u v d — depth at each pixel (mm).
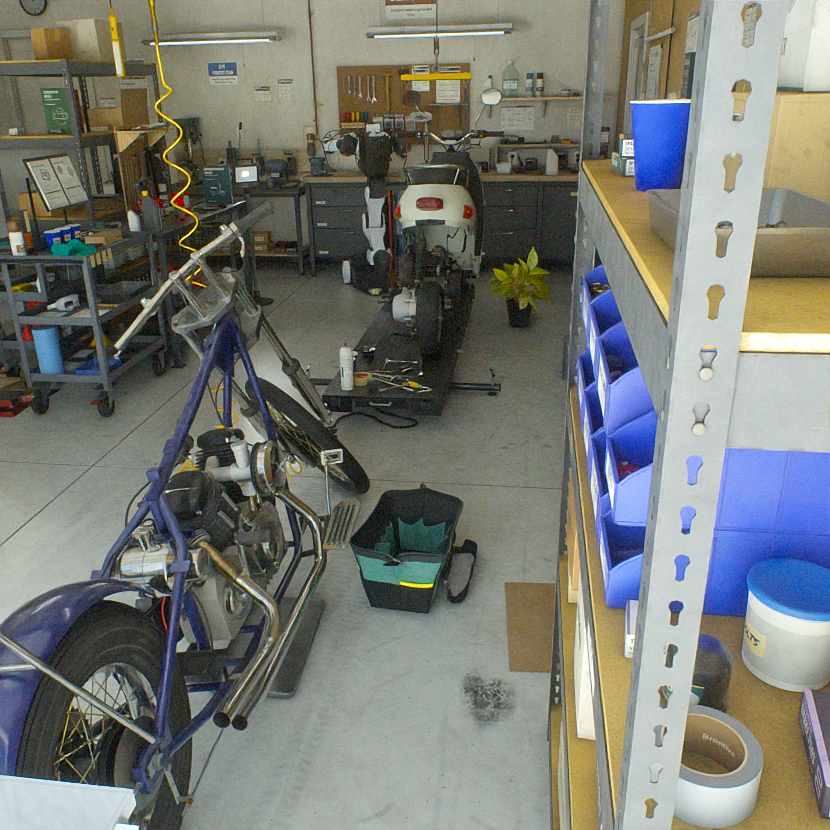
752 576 889
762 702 859
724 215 464
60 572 2941
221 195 5927
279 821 1922
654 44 5013
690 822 720
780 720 835
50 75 5578
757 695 869
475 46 7071
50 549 3091
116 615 1712
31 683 1412
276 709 2268
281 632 2226
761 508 932
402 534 2980
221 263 8115
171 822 1804
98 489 3550
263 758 2103
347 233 7301
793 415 505
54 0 7448
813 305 546
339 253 7383
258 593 2148
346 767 2070
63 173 4463
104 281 5240
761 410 507
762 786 758
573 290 1674
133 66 5519
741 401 507
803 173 837
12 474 3708
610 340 1247
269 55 7353
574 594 1757
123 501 3441
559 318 5959
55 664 1511
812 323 507
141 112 5759
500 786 2003
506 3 6907
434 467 3682
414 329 4678
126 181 5304
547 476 3574
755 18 2693
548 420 4166
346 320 6033
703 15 450
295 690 2323
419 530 2971
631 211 956
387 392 4071
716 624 984
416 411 4015
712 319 490
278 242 7743
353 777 2039
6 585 2870
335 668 2423
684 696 596
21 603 2767
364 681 2367
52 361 4297
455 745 2131
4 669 1395
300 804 1966
